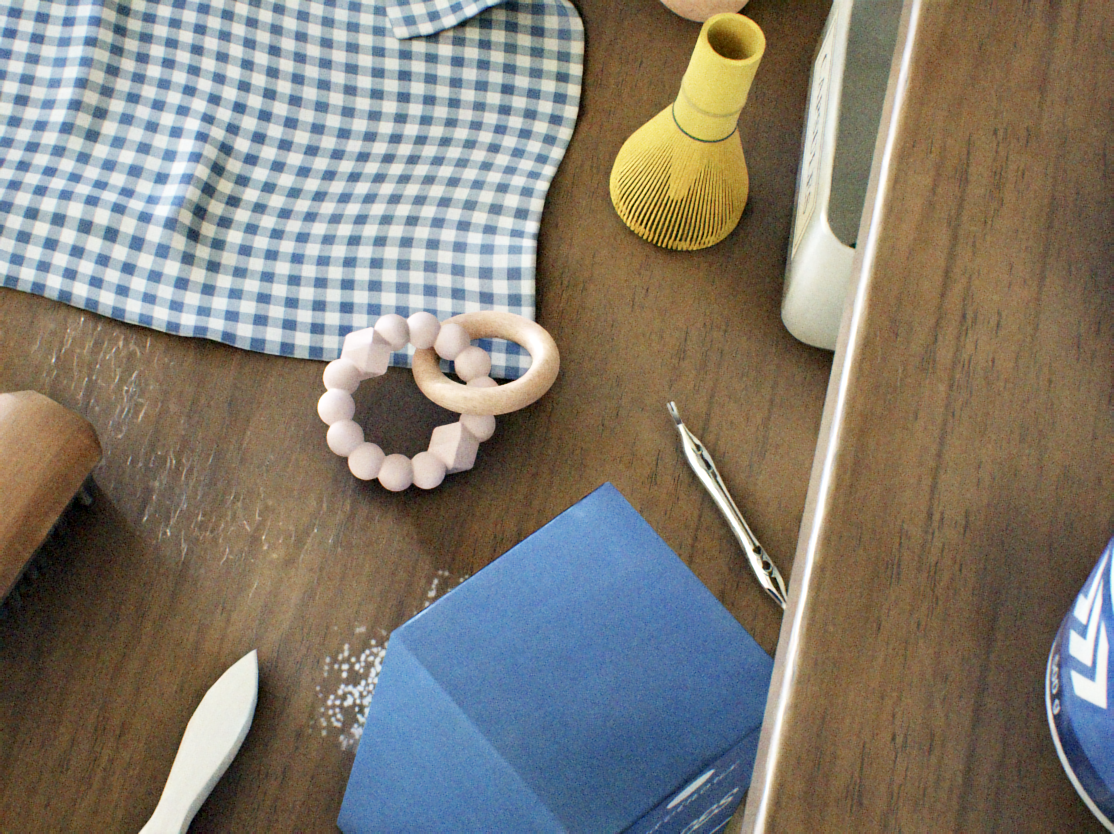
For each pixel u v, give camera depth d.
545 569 0.997
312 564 1.166
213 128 1.264
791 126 1.323
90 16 1.280
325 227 1.250
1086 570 0.749
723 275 1.273
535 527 1.192
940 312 0.783
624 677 0.981
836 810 0.701
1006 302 0.788
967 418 0.767
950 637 0.731
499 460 1.205
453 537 1.183
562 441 1.215
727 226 1.273
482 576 0.991
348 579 1.165
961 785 0.711
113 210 1.229
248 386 1.203
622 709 0.974
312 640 1.148
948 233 0.797
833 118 1.233
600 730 0.969
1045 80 0.831
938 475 0.756
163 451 1.181
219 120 1.268
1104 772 0.697
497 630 0.982
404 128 1.284
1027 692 0.727
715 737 0.975
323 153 1.269
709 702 0.981
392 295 1.238
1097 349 0.786
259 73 1.286
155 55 1.281
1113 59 0.840
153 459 1.178
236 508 1.173
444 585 1.171
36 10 1.281
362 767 1.056
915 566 0.740
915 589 0.737
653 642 0.990
